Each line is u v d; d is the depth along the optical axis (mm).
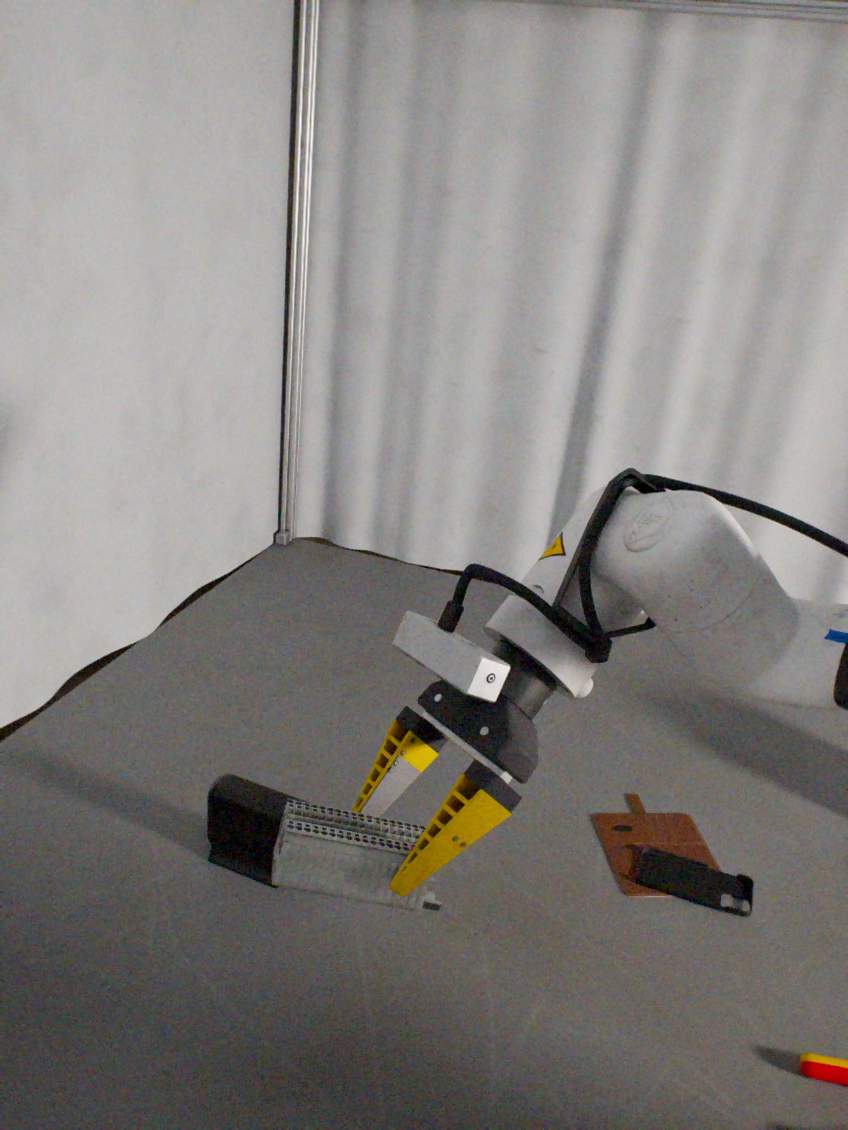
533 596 589
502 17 1219
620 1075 716
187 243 1165
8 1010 716
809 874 944
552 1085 703
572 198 1270
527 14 1212
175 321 1177
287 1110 665
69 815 919
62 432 1030
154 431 1172
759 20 1132
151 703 1106
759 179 1198
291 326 1436
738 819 1013
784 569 1357
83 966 759
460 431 1441
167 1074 681
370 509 1545
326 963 786
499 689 562
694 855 951
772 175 1192
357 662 1238
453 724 609
